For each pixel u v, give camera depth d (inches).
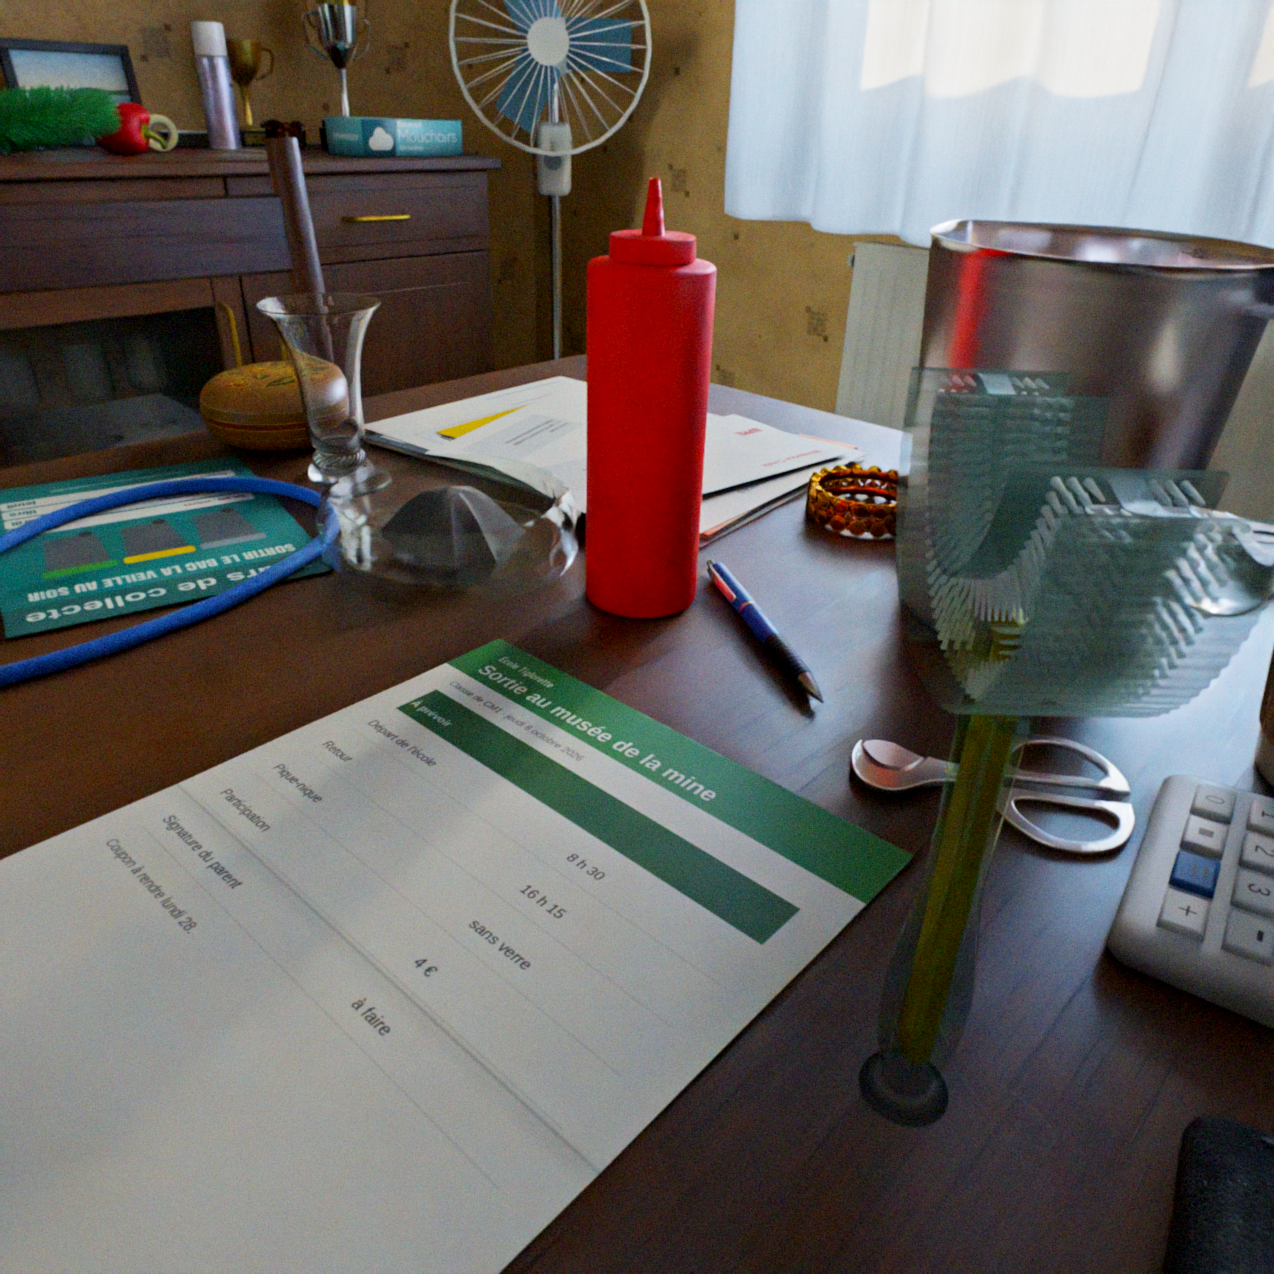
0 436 69.86
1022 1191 8.91
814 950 11.30
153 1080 9.54
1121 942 11.20
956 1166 9.10
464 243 76.68
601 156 93.02
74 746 14.33
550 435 27.18
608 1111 9.44
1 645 16.78
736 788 13.88
